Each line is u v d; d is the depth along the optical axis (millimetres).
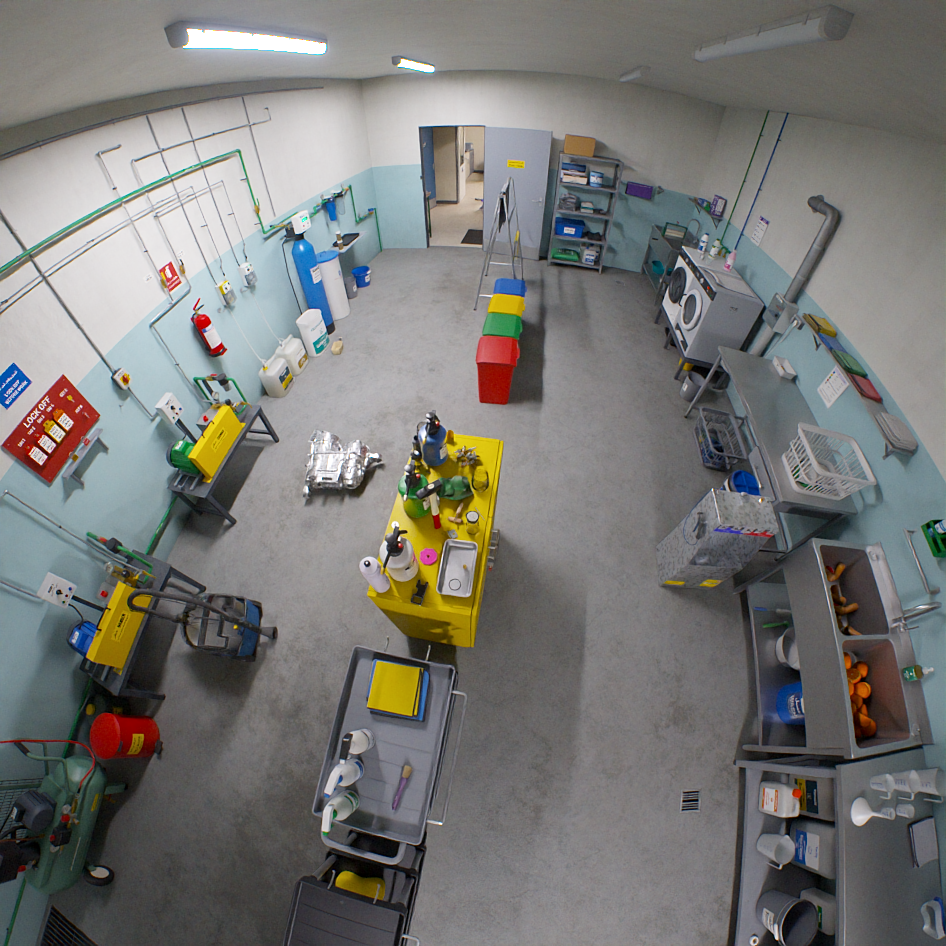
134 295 1775
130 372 1908
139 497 2147
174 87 1313
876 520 1506
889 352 1419
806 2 365
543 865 1400
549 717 1914
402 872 1063
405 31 1291
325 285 3884
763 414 2138
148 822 1349
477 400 3401
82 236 1272
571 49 1670
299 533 2629
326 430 3218
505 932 1169
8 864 636
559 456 3021
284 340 3352
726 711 1821
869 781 830
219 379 2435
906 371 1302
